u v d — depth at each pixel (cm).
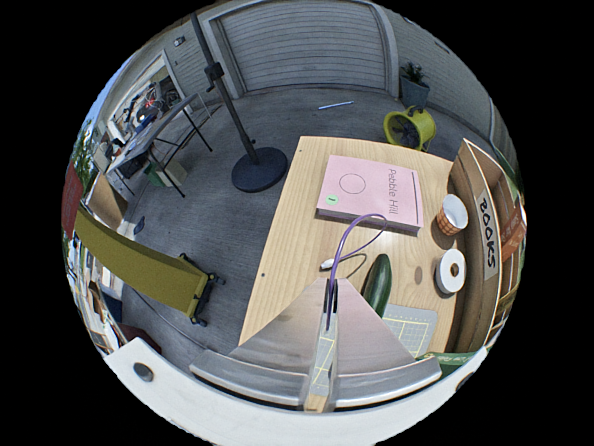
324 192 31.6
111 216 148.2
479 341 5.8
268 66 205.6
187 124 251.6
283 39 151.0
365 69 174.7
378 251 27.1
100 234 34.5
